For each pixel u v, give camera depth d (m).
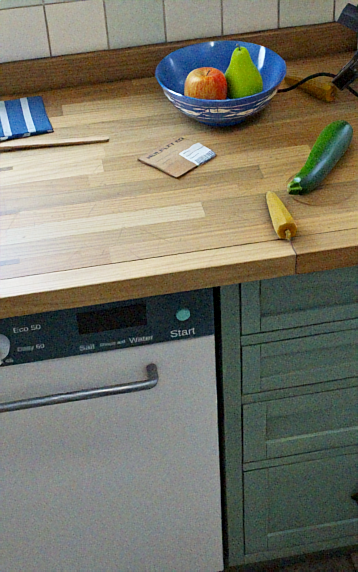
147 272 1.384
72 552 1.793
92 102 1.793
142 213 1.501
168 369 1.542
